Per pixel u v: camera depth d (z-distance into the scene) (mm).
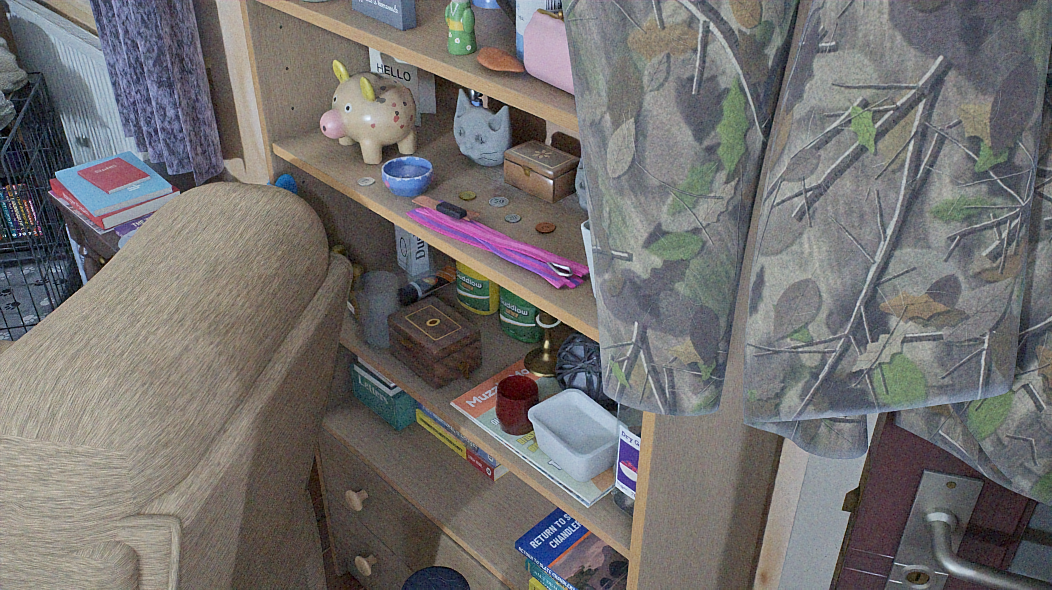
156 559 955
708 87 533
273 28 1369
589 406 1293
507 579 1444
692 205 575
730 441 1197
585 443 1307
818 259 550
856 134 503
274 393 1113
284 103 1434
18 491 893
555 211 1267
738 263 603
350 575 2013
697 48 522
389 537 1717
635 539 1137
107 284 1046
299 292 1189
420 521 1587
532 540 1363
